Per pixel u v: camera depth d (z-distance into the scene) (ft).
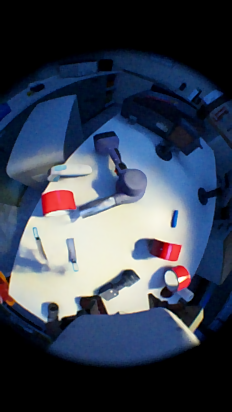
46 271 0.778
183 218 1.071
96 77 2.015
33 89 1.110
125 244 0.937
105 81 2.545
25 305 0.604
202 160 1.341
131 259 0.922
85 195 0.952
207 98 0.418
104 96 3.588
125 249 0.930
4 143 1.409
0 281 0.789
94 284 0.833
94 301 0.349
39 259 0.788
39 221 0.849
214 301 2.257
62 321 0.173
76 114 1.795
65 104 1.300
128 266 0.908
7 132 1.282
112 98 4.616
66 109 1.273
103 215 0.949
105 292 0.741
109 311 0.787
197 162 1.292
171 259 0.661
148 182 1.065
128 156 1.081
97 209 0.777
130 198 0.812
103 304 0.730
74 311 0.729
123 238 0.943
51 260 0.810
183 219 1.069
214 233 2.496
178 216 1.063
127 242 0.942
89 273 0.847
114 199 0.802
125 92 3.873
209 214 1.168
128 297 0.848
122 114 1.140
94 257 0.880
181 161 1.212
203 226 1.114
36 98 1.244
